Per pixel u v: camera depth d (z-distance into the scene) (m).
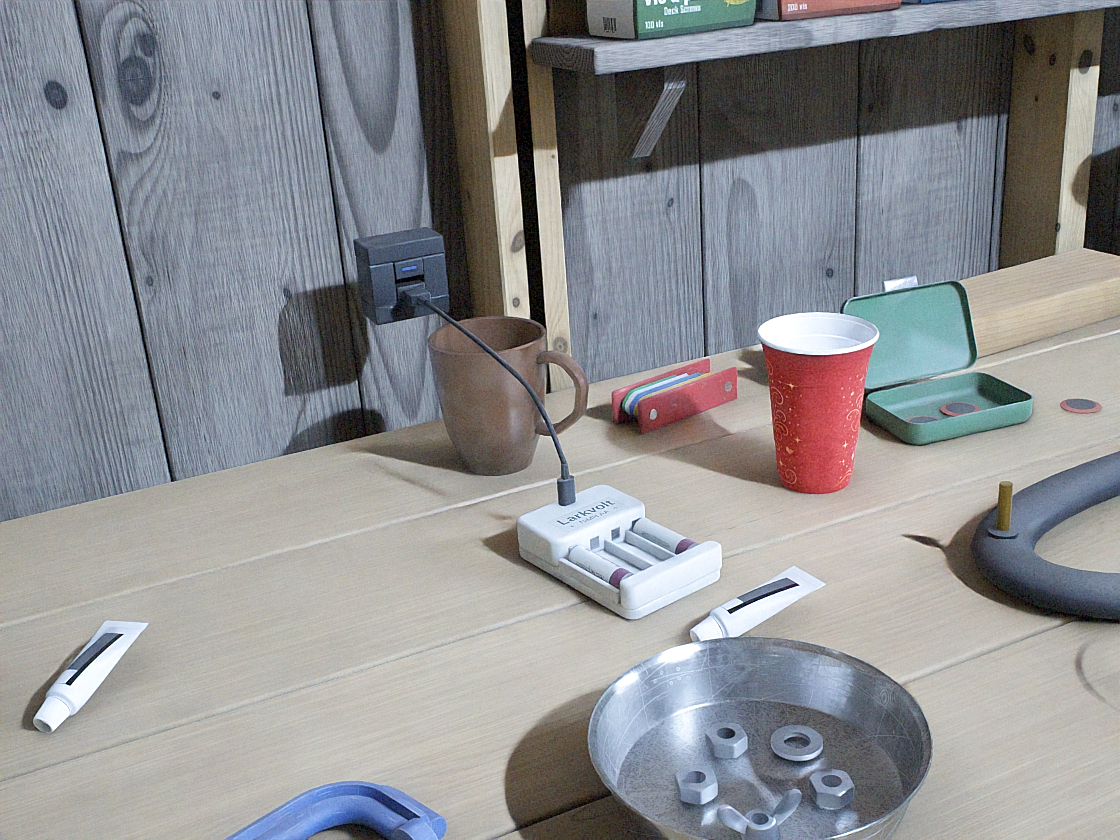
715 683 0.626
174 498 0.926
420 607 0.757
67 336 0.971
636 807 0.518
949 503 0.836
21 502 0.995
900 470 0.887
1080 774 0.578
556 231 1.035
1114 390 0.995
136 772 0.626
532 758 0.616
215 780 0.616
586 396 0.895
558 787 0.594
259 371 1.046
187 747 0.643
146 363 1.005
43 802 0.609
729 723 0.595
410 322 1.091
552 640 0.713
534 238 1.028
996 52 1.275
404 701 0.667
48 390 0.977
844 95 1.212
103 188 0.948
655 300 1.192
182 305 1.001
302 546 0.843
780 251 1.237
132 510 0.911
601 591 0.740
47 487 1.000
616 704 0.593
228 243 1.002
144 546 0.856
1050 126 1.260
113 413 1.005
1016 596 0.711
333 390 1.080
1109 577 0.694
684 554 0.748
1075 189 1.273
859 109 1.227
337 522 0.871
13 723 0.673
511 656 0.701
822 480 0.854
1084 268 1.173
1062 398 0.988
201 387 1.029
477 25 0.957
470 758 0.619
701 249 1.202
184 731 0.656
